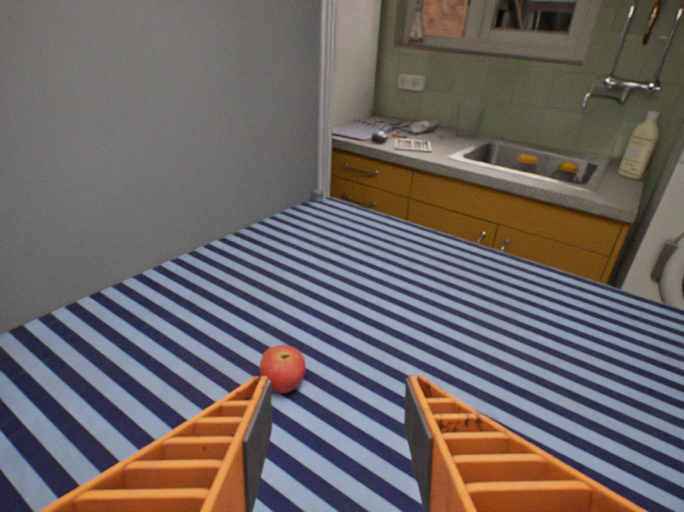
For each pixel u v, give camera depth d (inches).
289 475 19.81
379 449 21.30
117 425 21.57
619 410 24.50
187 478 3.20
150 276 33.54
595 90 68.44
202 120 33.96
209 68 32.97
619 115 67.88
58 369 24.57
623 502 2.79
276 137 41.56
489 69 76.30
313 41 41.50
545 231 58.92
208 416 4.01
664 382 26.74
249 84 36.70
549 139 75.02
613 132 69.20
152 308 30.03
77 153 27.08
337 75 77.73
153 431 21.40
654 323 32.22
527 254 61.65
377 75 89.20
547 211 57.75
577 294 35.13
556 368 27.24
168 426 21.70
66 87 25.39
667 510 19.47
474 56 76.91
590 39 66.31
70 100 25.79
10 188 24.70
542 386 25.78
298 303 31.63
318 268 36.18
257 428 4.05
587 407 24.55
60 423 21.47
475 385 25.51
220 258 36.62
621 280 58.71
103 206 29.58
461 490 2.90
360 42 80.15
